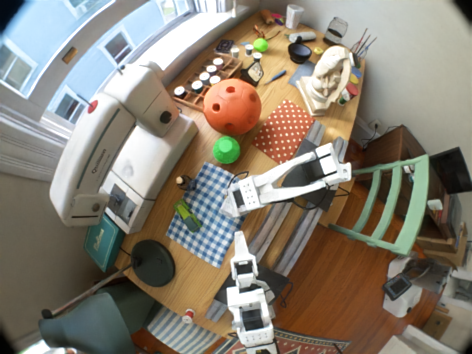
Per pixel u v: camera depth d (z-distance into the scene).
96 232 0.387
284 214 0.417
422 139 0.664
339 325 1.027
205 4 0.421
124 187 0.393
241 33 0.563
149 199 0.423
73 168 0.188
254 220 0.456
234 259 0.267
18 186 0.133
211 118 0.377
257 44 0.494
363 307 1.045
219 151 0.413
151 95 0.270
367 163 1.061
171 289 0.426
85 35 0.155
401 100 0.607
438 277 0.453
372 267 1.108
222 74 0.511
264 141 0.485
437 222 0.618
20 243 0.136
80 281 0.468
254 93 0.362
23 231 0.155
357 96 0.518
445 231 0.580
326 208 0.412
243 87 0.346
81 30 0.133
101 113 0.200
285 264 0.406
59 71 0.156
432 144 0.601
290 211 0.459
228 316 0.414
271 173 0.250
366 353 0.901
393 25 0.258
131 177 0.397
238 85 0.342
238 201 0.288
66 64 0.164
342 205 0.747
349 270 1.114
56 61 0.129
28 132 0.128
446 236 0.593
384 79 0.592
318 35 0.575
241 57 0.536
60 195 0.180
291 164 0.228
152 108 0.296
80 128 0.196
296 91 0.513
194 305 0.419
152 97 0.276
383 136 0.939
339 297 1.079
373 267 1.107
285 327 1.049
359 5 0.292
